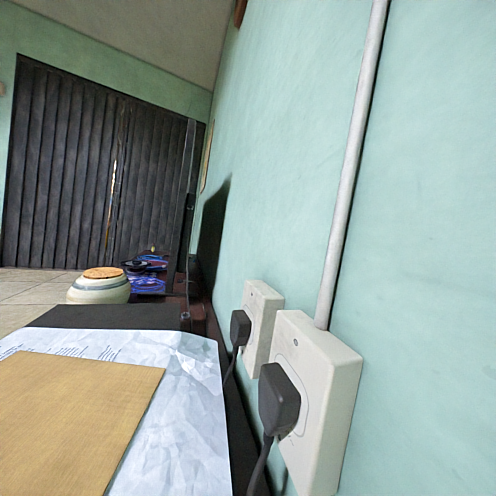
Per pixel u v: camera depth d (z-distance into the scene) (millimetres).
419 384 92
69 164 1973
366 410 114
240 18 833
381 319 113
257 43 508
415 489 88
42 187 1912
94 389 189
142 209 2290
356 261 134
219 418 190
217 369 261
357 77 156
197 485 136
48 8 1694
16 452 133
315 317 150
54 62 1833
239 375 313
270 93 355
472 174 85
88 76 1941
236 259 421
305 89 234
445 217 91
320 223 175
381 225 121
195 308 549
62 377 196
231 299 416
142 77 2122
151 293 584
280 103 303
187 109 2338
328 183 172
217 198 829
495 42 83
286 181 249
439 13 106
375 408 109
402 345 101
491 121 81
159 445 153
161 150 2289
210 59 1957
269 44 403
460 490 76
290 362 145
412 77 115
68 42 1855
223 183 730
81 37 1888
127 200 2209
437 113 100
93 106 2013
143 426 165
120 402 180
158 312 369
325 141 184
